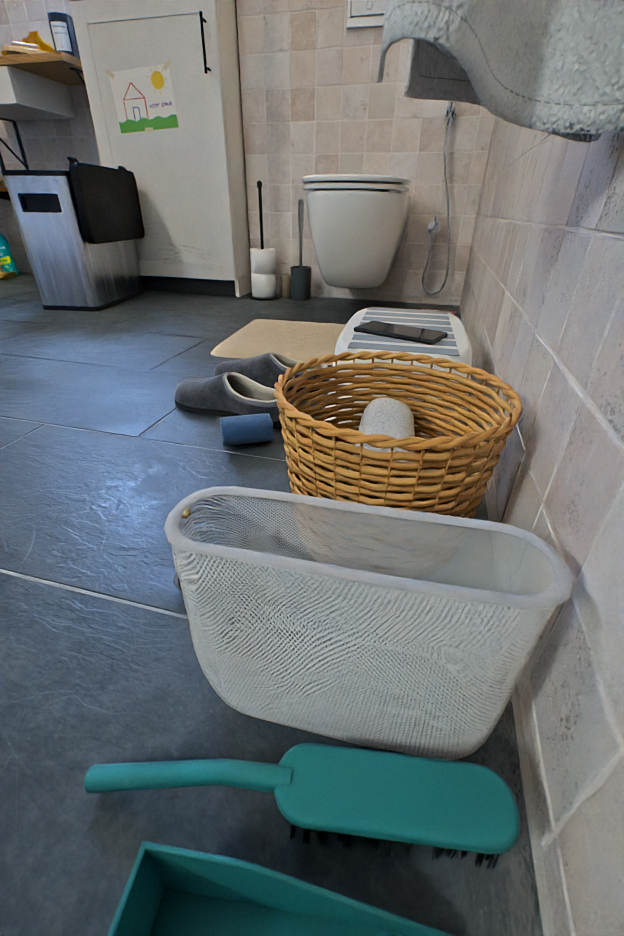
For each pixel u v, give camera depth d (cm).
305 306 182.2
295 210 186.8
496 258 93.9
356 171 173.6
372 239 144.0
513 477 49.5
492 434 36.8
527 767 31.7
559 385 38.3
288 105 168.6
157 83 163.1
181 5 149.2
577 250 39.1
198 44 153.7
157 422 82.7
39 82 188.5
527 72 30.1
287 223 190.3
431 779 26.6
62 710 35.2
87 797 30.1
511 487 49.7
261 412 78.9
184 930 24.3
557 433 36.8
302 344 123.6
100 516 57.3
